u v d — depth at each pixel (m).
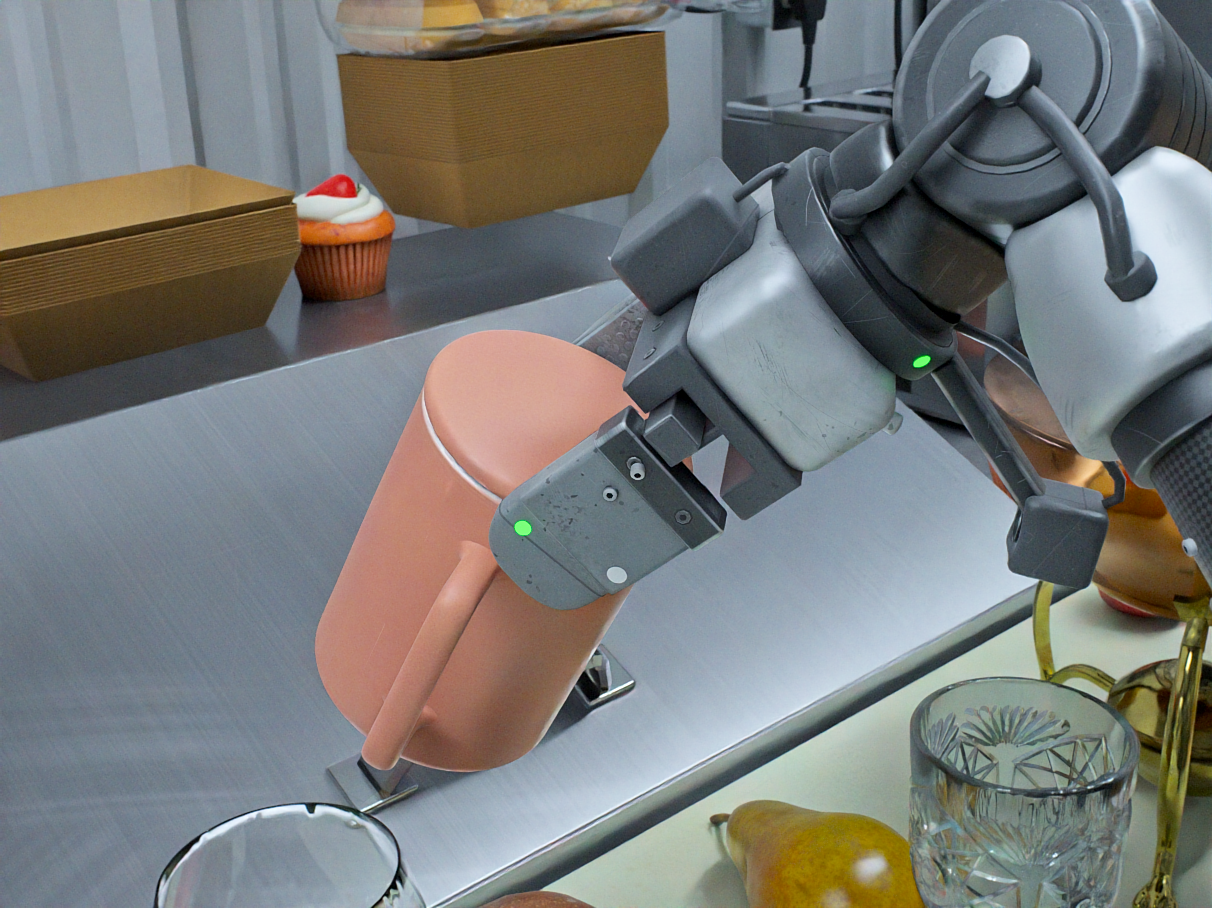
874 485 0.962
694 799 0.767
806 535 0.911
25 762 0.670
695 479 0.423
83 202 1.002
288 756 0.707
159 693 0.714
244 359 0.924
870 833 0.604
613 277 1.068
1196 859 0.704
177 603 0.754
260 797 0.687
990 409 0.446
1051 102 0.369
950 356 0.431
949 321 0.442
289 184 1.188
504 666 0.480
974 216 0.387
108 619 0.737
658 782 0.750
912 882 0.591
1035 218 0.379
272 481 0.831
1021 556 0.451
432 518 0.461
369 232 1.017
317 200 1.015
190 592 0.761
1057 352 0.375
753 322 0.400
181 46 1.093
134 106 1.095
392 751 0.465
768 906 0.601
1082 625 0.908
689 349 0.412
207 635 0.745
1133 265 0.354
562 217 1.237
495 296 1.033
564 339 0.989
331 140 1.206
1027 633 0.902
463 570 0.443
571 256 1.124
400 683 0.450
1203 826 0.726
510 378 0.479
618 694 0.781
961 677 0.858
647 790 0.745
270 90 1.158
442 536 0.460
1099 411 0.367
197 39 1.115
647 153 1.128
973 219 0.388
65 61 1.057
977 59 0.377
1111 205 0.352
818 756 0.790
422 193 1.070
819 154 0.437
